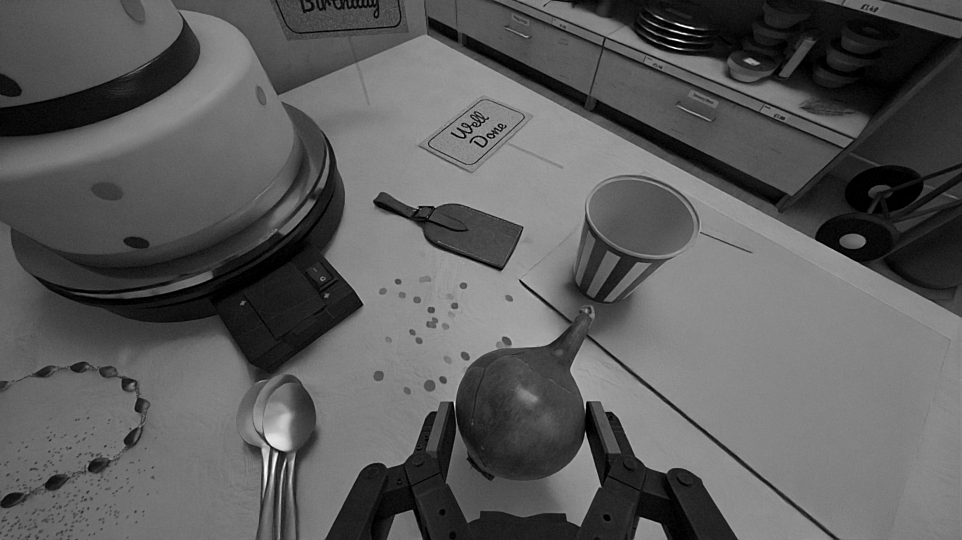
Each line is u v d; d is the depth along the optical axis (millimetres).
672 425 250
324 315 266
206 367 270
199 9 387
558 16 1539
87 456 237
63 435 244
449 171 392
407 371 269
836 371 267
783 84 1250
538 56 1734
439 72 505
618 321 288
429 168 394
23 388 261
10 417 250
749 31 1402
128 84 196
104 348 278
